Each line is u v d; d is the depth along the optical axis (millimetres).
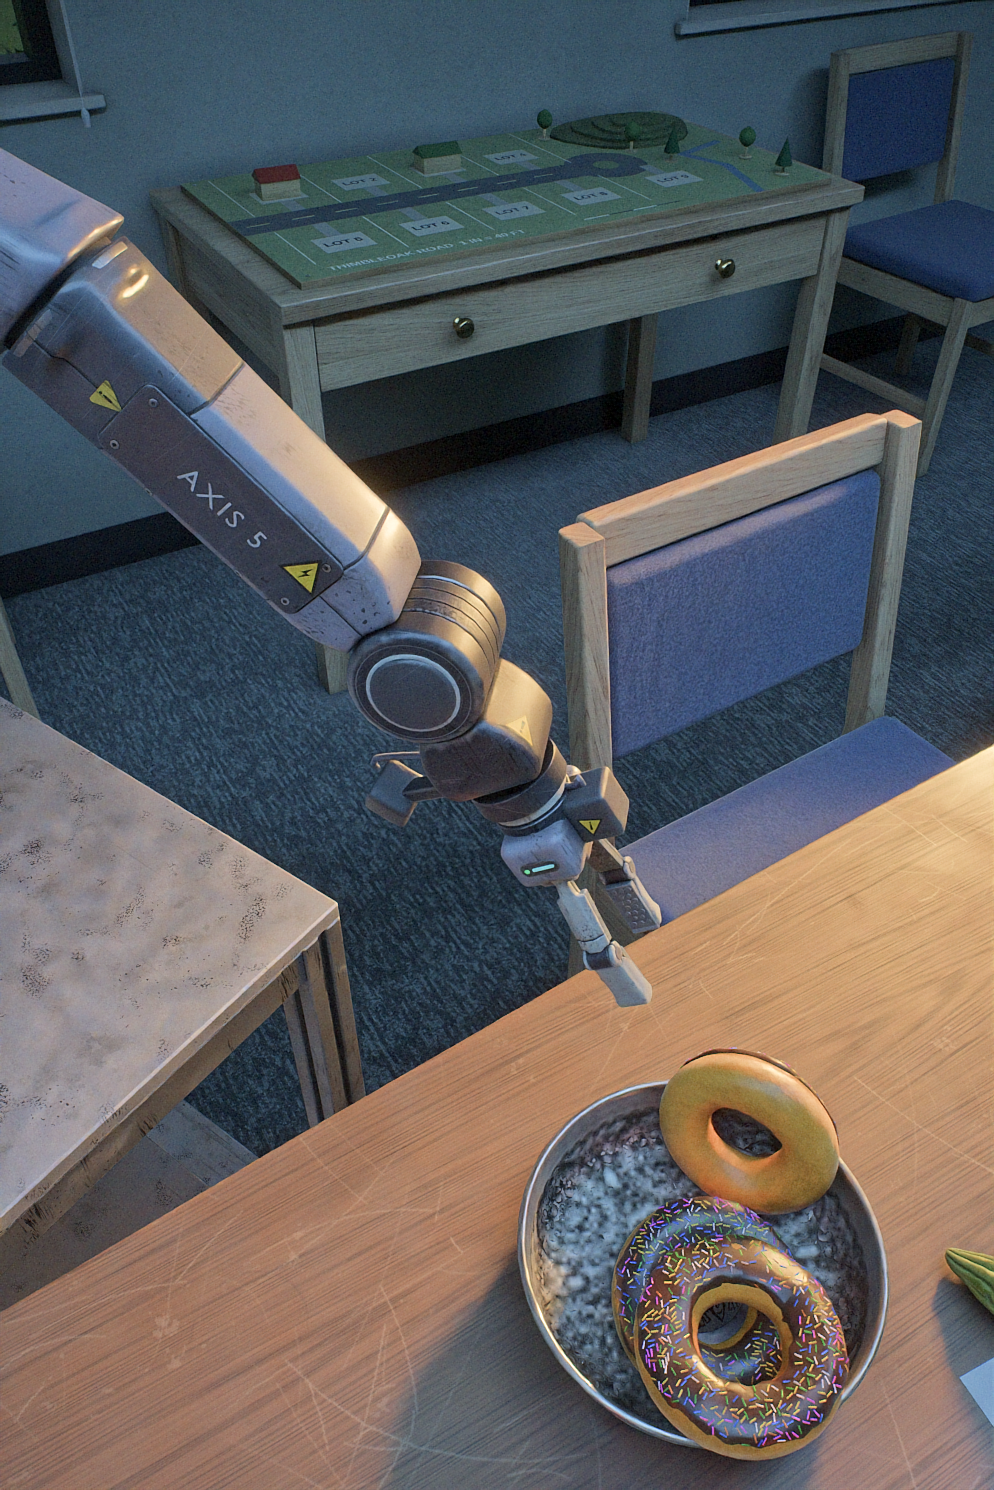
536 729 490
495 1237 663
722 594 1183
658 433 2994
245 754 2062
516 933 1760
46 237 371
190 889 851
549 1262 648
